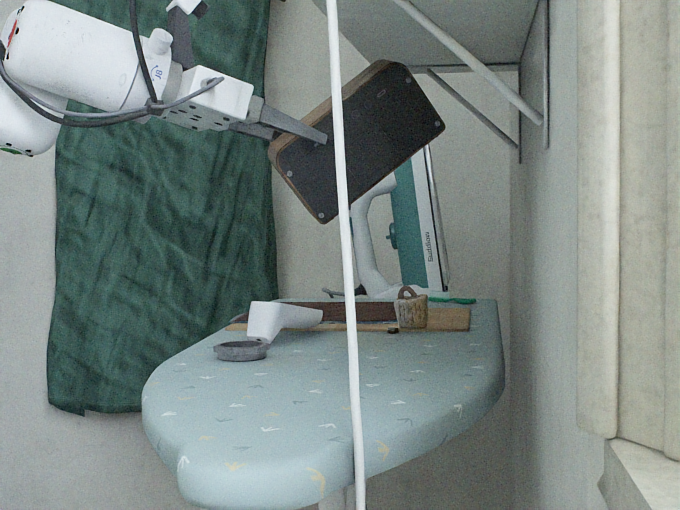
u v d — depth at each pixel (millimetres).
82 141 1875
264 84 1901
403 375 924
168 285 1871
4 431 2032
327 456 664
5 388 2025
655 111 405
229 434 711
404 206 1623
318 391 858
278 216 1916
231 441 691
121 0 1837
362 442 681
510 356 1831
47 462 2023
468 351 1053
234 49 1805
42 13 848
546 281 788
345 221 669
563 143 615
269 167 1834
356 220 1655
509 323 1866
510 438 1834
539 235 882
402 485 1919
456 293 1877
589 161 432
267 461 640
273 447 674
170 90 906
